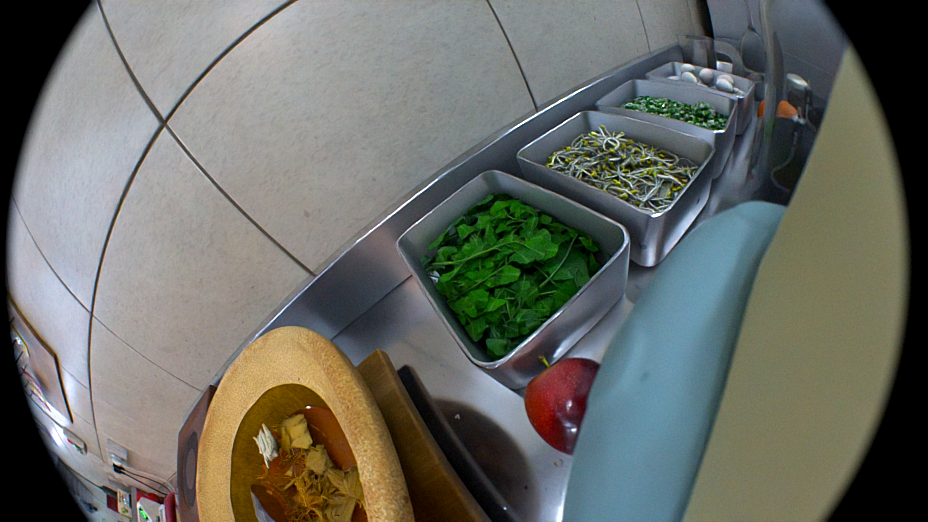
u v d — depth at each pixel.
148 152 0.100
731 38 0.204
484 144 0.231
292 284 0.240
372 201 0.236
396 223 0.232
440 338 0.205
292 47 0.130
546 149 0.236
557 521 0.087
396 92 0.191
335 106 0.175
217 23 0.080
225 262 0.191
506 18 0.182
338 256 0.224
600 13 0.202
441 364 0.190
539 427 0.102
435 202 0.238
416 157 0.232
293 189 0.195
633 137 0.197
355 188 0.222
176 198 0.137
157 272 0.149
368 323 0.256
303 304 0.229
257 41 0.111
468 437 0.145
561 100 0.233
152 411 0.188
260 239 0.201
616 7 0.201
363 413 0.079
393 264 0.253
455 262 0.193
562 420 0.093
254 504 0.077
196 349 0.208
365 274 0.245
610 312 0.154
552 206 0.180
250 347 0.146
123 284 0.122
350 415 0.078
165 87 0.083
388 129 0.207
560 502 0.095
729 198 0.144
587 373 0.102
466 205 0.237
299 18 0.117
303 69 0.145
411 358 0.205
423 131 0.221
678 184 0.146
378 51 0.163
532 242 0.170
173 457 0.247
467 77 0.207
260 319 0.239
